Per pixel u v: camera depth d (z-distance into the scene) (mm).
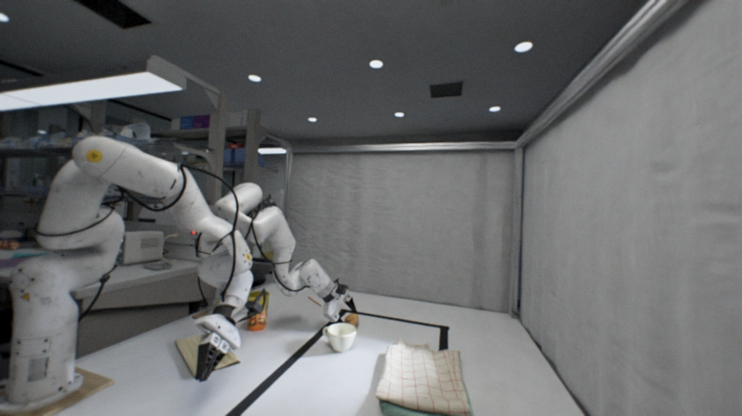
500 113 3557
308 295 1397
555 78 2610
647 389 447
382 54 2352
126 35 2260
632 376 494
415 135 4743
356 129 4573
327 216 1579
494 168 1323
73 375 631
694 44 390
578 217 722
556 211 875
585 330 665
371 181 1507
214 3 1849
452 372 719
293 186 1654
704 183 365
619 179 556
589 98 689
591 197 660
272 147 2535
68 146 1877
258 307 672
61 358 595
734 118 332
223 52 2443
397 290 1444
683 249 399
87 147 533
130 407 587
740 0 332
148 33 2218
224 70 2772
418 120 3980
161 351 811
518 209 1248
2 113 2618
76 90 1674
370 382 713
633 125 521
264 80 2949
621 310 536
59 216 573
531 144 1155
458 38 2090
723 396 329
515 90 2895
